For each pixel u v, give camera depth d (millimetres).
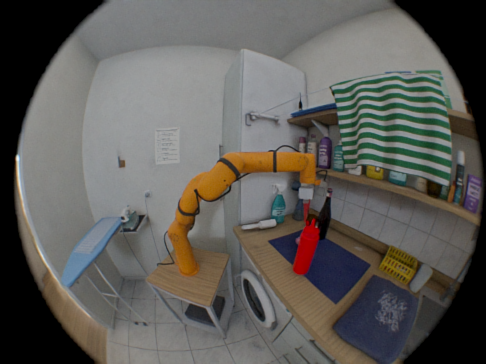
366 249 515
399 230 369
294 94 818
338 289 336
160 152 916
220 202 1233
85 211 577
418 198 203
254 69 659
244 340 590
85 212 575
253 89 696
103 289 464
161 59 665
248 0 270
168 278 524
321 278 411
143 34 349
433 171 81
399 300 127
